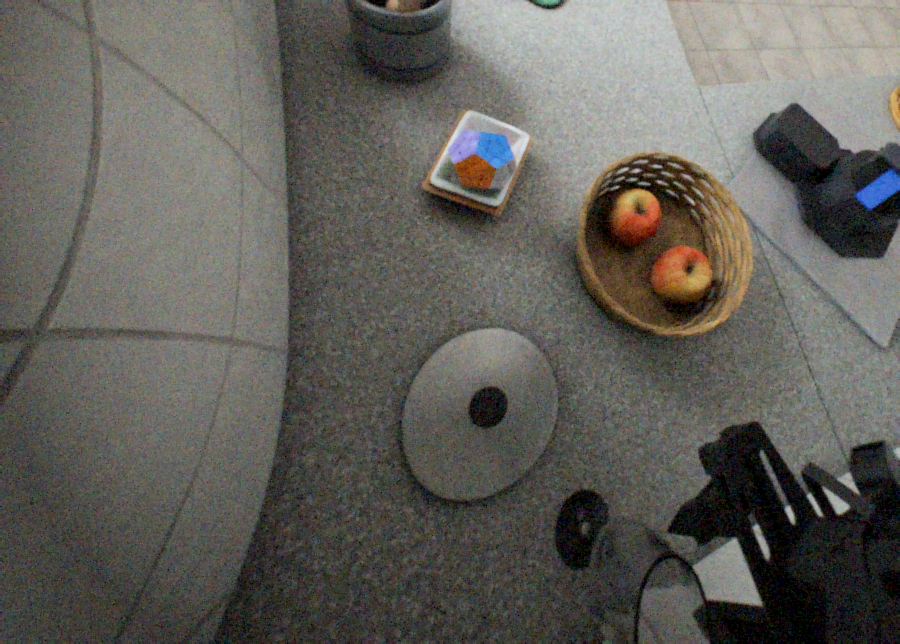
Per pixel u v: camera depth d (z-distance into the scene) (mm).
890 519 308
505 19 747
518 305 571
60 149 248
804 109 809
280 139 538
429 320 531
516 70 714
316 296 504
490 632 456
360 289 520
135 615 326
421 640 444
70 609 283
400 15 523
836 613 243
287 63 598
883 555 243
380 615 440
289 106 576
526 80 713
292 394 467
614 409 560
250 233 406
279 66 586
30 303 231
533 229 617
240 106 427
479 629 455
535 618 468
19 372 231
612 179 633
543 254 607
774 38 2447
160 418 296
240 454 386
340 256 527
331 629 433
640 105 771
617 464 536
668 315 625
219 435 354
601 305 583
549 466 512
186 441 321
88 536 276
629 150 725
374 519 453
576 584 484
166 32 341
